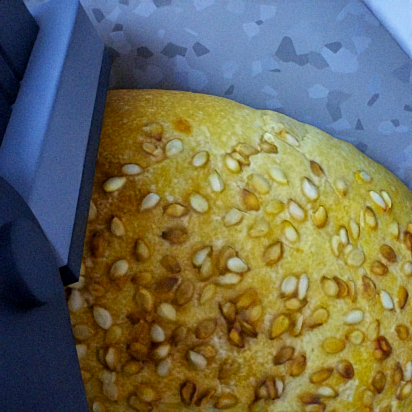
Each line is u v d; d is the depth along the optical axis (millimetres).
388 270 84
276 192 82
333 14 92
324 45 94
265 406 80
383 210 86
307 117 100
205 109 87
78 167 67
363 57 95
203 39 95
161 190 80
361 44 94
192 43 96
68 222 61
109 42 97
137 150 83
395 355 84
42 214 57
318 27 93
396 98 97
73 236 61
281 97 99
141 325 78
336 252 81
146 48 97
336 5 92
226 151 83
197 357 78
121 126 85
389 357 84
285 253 80
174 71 98
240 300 78
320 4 92
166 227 79
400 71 95
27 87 71
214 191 80
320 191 83
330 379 81
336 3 91
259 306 78
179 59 97
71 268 59
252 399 80
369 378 82
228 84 98
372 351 82
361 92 97
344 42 94
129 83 100
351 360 81
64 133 66
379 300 83
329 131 101
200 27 95
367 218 84
